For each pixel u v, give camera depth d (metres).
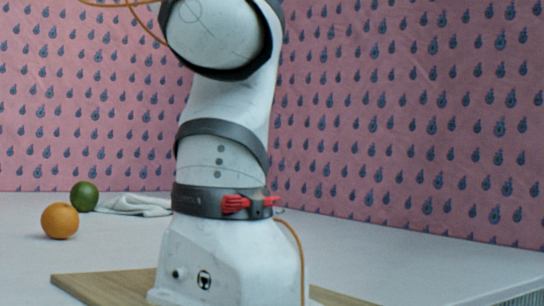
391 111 1.423
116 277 0.871
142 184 2.047
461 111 1.243
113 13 2.026
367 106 1.493
